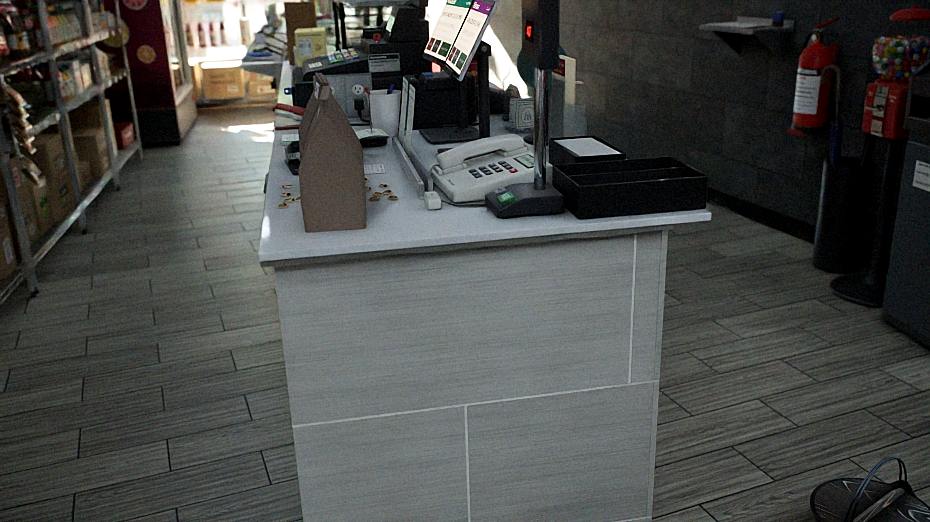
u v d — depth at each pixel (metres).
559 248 1.418
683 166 1.511
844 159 3.624
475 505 1.560
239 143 6.644
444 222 1.411
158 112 6.501
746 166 4.353
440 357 1.443
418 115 2.209
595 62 5.606
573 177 1.456
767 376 2.756
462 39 1.806
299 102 2.342
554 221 1.399
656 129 5.062
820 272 3.628
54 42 4.353
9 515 2.167
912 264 2.914
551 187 1.473
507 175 1.522
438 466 1.516
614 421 1.559
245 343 3.115
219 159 6.112
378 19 4.820
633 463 1.600
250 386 2.795
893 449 2.334
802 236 4.045
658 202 1.417
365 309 1.386
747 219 4.375
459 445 1.510
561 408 1.526
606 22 5.402
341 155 1.344
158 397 2.741
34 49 4.039
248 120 7.637
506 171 1.546
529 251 1.409
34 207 3.886
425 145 2.005
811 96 3.662
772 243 4.005
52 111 4.173
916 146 2.841
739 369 2.812
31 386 2.840
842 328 3.087
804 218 4.021
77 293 3.649
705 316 3.224
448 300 1.410
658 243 1.452
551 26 1.317
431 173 1.657
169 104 6.497
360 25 5.859
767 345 2.972
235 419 2.593
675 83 4.814
